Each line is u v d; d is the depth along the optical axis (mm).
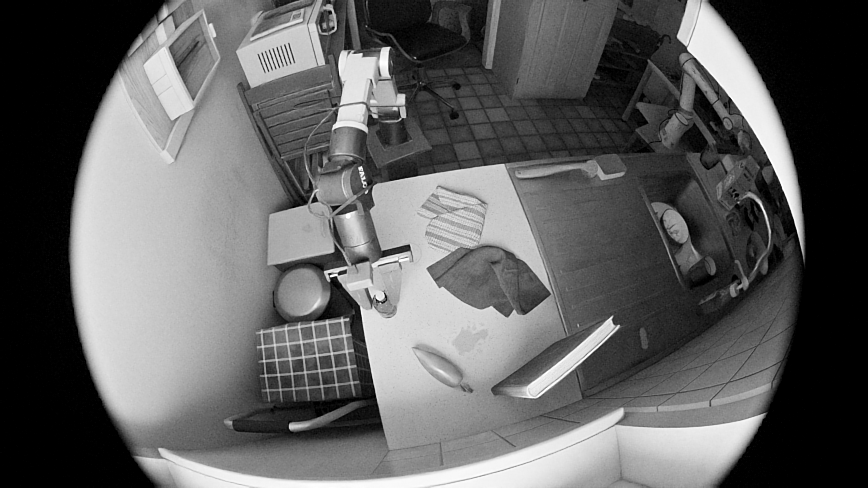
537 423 463
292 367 793
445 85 2261
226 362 718
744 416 95
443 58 2450
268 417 848
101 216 283
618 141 2070
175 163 592
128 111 329
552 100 2229
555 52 1757
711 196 777
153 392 360
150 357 394
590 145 2027
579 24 1512
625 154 819
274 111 1046
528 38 1634
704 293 635
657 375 426
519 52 1799
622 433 282
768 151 107
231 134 949
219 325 737
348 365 799
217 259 801
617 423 303
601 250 688
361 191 428
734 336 317
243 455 464
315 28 835
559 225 714
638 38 1706
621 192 763
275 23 804
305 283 1125
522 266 657
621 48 1858
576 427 309
